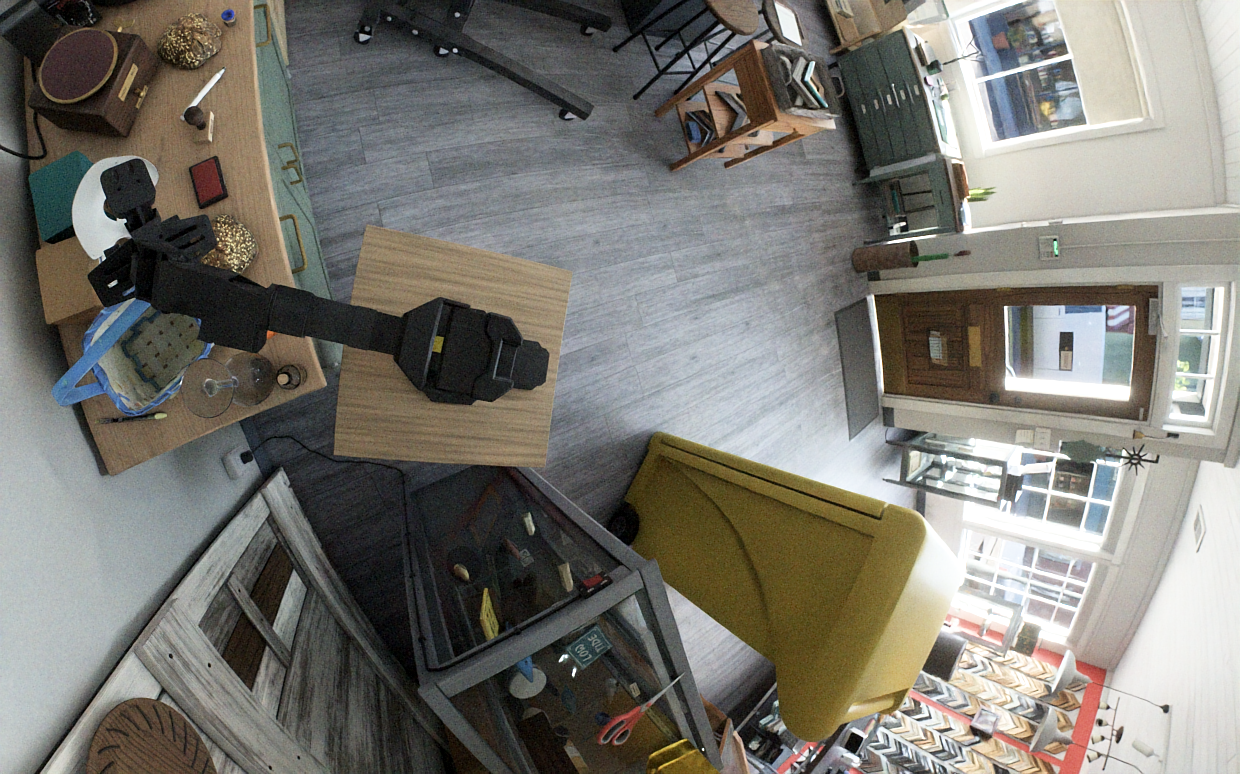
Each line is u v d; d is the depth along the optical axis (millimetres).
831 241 2742
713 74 1500
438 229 1409
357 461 1307
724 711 2576
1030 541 3002
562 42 1574
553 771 433
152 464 514
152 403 355
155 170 367
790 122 1404
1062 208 2121
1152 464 1909
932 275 2602
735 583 1275
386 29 1170
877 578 923
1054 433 2116
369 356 725
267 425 1127
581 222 1721
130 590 341
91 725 159
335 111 1136
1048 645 2888
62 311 276
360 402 721
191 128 401
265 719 439
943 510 3852
